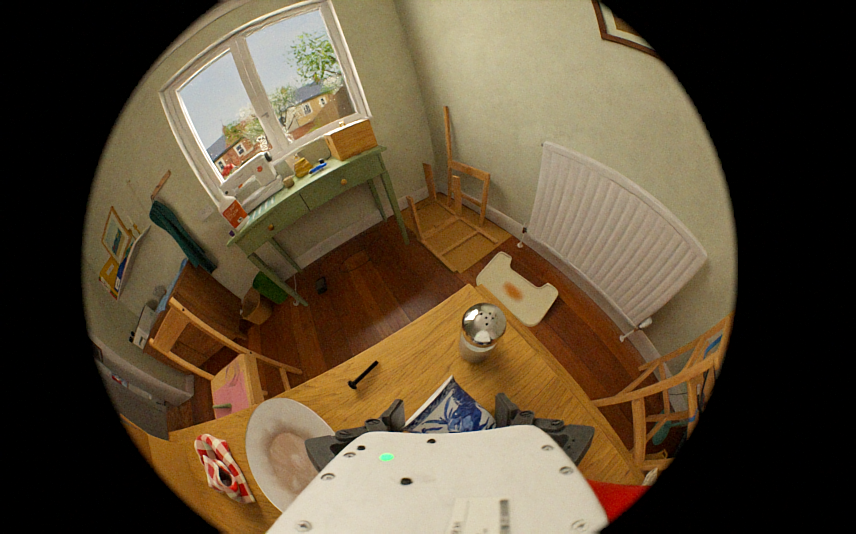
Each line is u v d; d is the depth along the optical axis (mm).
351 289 1249
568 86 309
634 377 372
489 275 1048
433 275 1171
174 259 692
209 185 725
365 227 1632
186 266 716
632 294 444
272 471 92
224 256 1027
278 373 929
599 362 550
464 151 1165
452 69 688
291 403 158
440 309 223
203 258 893
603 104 237
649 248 310
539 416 115
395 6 375
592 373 537
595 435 69
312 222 1348
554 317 801
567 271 897
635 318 437
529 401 130
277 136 853
